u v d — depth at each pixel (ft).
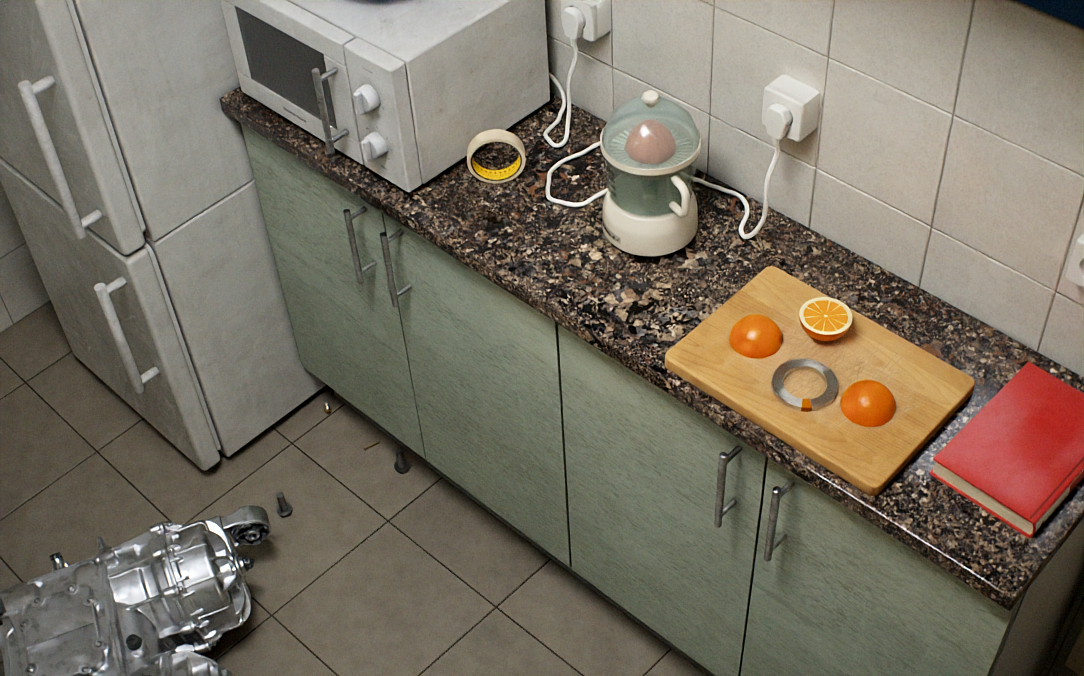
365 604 8.933
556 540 8.369
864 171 6.428
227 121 8.135
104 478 9.778
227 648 8.737
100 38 7.149
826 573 6.398
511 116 7.493
